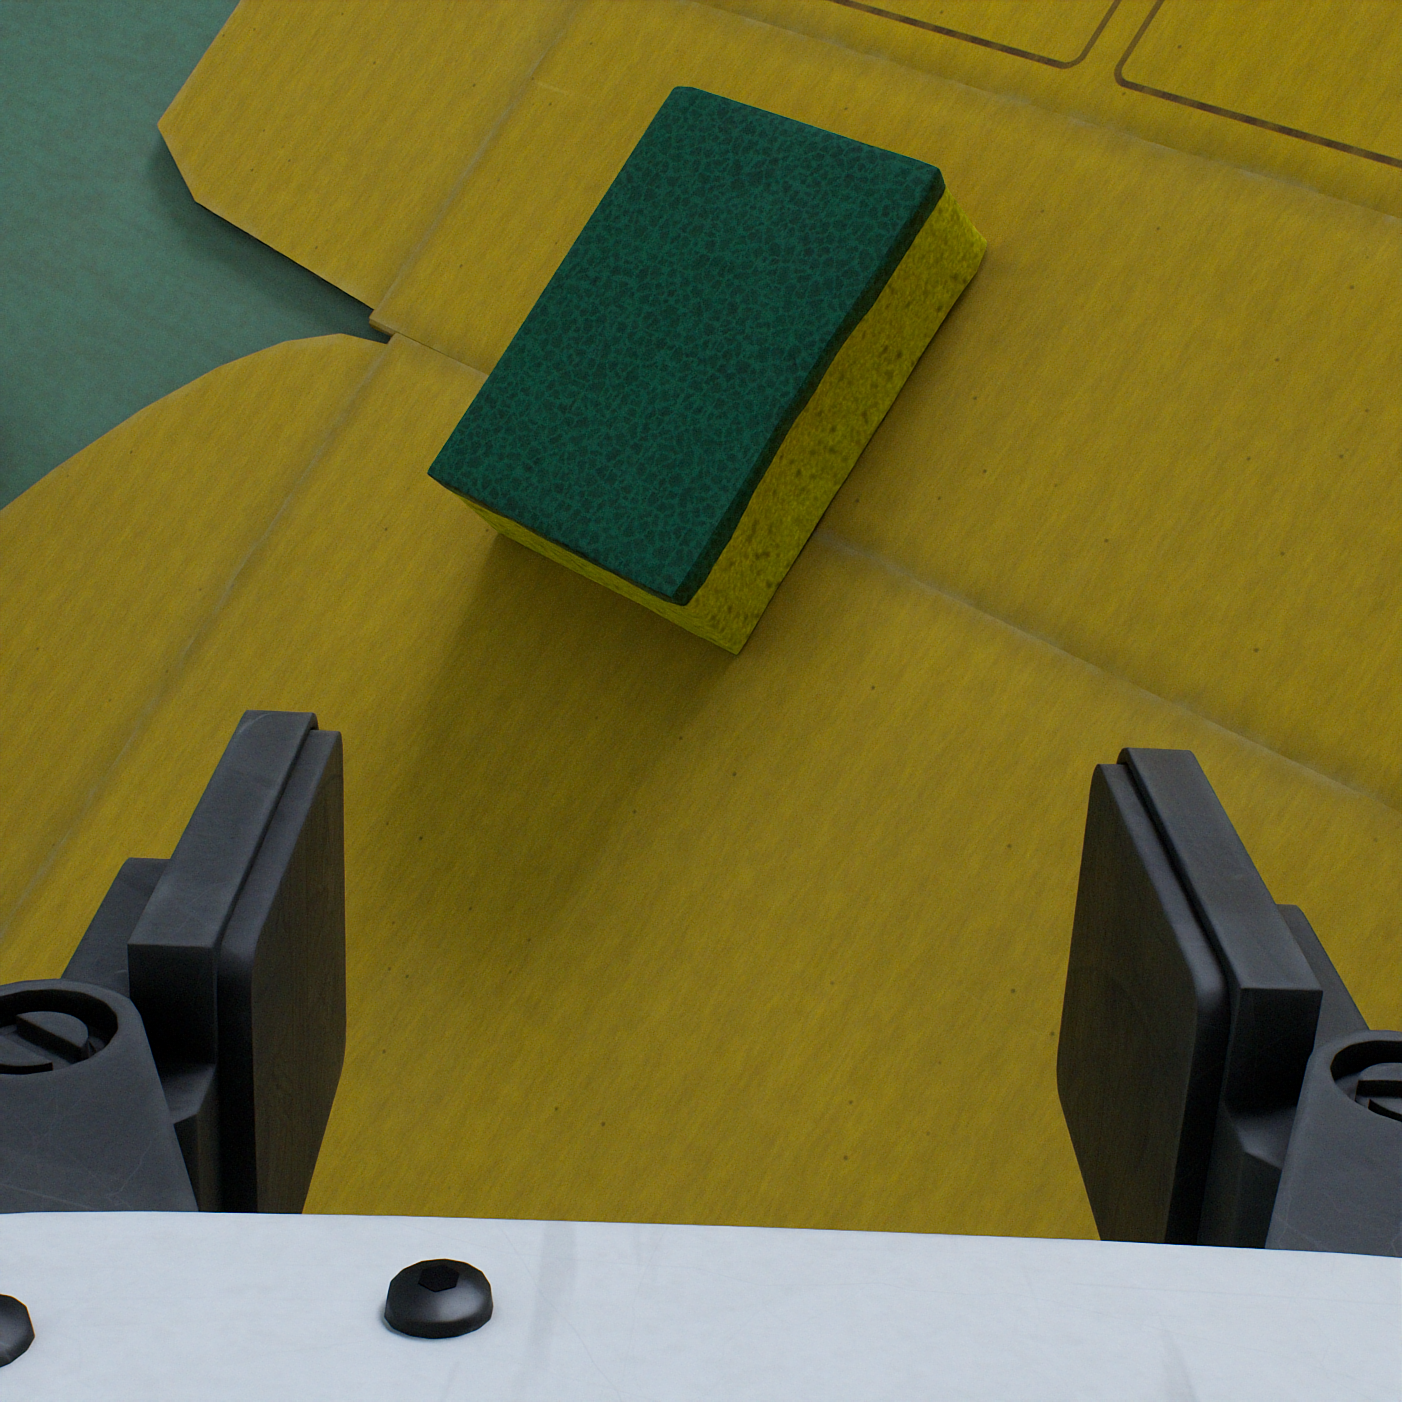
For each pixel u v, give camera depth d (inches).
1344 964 11.12
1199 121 13.46
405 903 13.94
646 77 15.75
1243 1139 5.10
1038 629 12.65
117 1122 4.53
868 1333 3.52
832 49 15.06
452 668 14.50
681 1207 12.28
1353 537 11.97
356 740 14.64
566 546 13.28
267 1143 5.48
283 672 15.16
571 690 13.98
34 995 5.02
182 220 17.68
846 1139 11.98
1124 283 13.26
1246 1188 5.07
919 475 13.40
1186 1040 5.32
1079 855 11.99
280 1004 5.59
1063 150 13.84
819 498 13.50
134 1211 4.25
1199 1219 5.43
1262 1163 5.02
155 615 15.94
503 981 13.38
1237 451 12.49
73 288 17.98
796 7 15.35
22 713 16.19
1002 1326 3.57
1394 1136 4.75
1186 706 12.06
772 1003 12.50
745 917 12.79
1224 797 11.75
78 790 15.64
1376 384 12.26
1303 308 12.64
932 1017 12.03
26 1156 4.40
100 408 17.27
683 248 13.72
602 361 13.67
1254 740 11.80
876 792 12.71
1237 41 13.55
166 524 16.25
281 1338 3.43
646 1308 3.57
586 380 13.67
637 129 15.60
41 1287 3.58
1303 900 11.34
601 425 13.47
